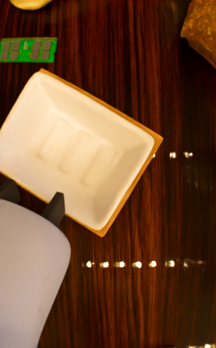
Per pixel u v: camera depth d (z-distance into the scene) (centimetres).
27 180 14.6
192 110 18.6
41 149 16.9
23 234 7.7
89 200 16.3
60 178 16.8
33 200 19.7
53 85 14.3
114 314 19.6
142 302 19.4
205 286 19.1
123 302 19.5
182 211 19.0
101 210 15.0
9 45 19.1
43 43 18.9
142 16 18.6
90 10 18.8
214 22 13.2
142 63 18.7
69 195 15.6
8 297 6.1
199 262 19.0
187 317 19.3
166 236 19.1
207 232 18.9
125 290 19.5
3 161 14.9
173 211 19.0
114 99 19.0
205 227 18.9
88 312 19.8
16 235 7.5
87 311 19.8
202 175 18.8
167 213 19.0
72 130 17.0
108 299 19.6
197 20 14.2
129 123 14.1
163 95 18.7
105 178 16.9
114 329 19.7
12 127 14.8
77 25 18.9
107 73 18.9
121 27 18.7
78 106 14.9
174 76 18.6
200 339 19.3
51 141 16.8
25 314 6.2
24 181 14.5
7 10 19.2
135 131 14.1
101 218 14.5
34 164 16.5
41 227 8.4
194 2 14.2
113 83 18.9
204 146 18.7
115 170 16.4
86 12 18.8
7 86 19.5
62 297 19.9
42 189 14.7
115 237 19.4
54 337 20.1
